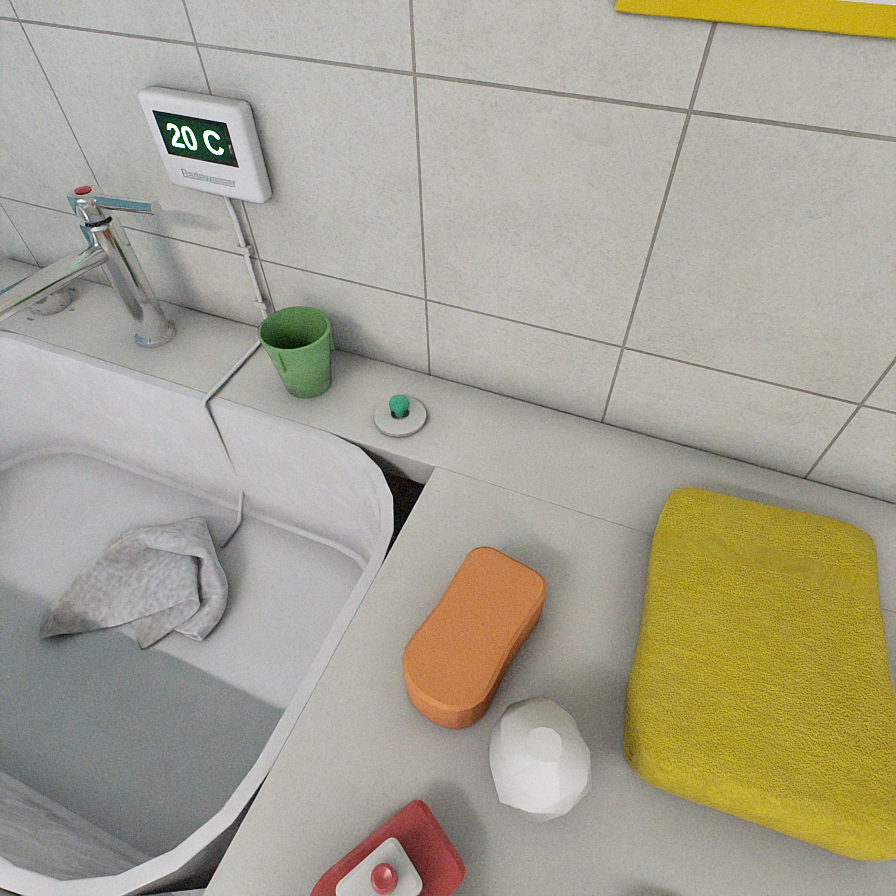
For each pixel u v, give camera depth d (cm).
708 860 36.5
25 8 51.7
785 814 34.6
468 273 54.0
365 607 47.7
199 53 48.4
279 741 41.2
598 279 49.3
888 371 45.4
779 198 39.6
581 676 43.9
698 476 56.1
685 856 36.7
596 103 39.7
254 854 36.9
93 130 59.0
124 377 66.4
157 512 77.7
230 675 63.7
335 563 72.5
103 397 71.6
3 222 76.7
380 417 60.5
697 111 37.8
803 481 55.7
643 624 44.5
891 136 34.9
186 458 74.3
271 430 62.1
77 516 77.4
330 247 58.1
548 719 35.6
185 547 68.1
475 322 57.9
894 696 39.0
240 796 39.0
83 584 68.4
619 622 46.7
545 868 36.3
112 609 67.8
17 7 52.0
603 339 53.5
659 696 38.8
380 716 42.2
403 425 59.7
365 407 62.5
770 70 34.9
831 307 43.5
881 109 34.2
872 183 37.0
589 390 58.6
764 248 42.3
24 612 68.6
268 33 44.9
